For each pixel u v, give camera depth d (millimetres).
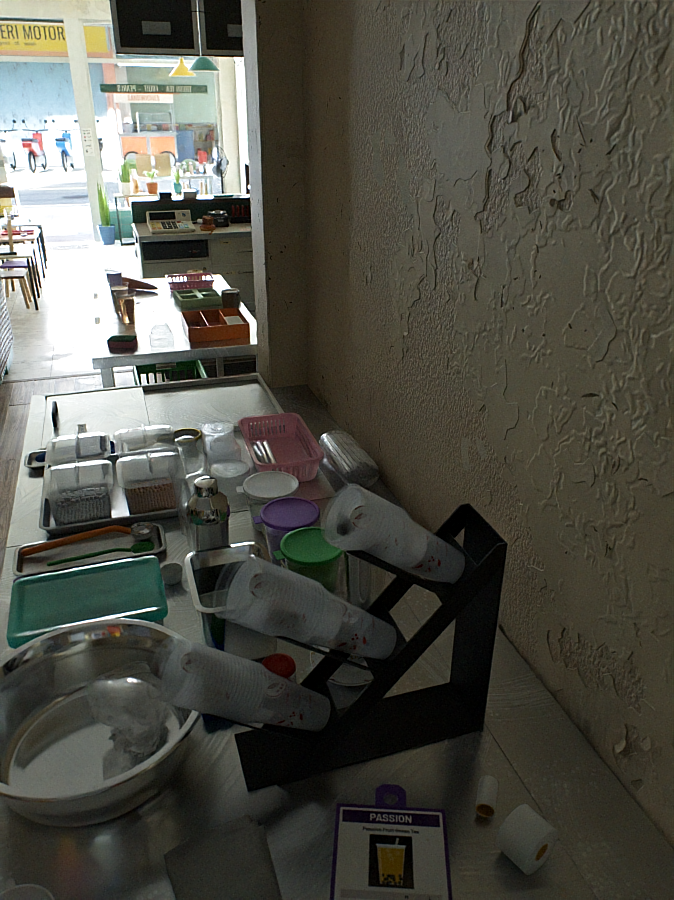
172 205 5272
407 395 1729
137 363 2749
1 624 1416
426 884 946
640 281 920
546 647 1261
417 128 1485
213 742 1160
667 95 838
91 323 3107
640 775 1054
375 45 1636
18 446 3974
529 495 1249
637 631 1020
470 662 1185
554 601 1220
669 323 882
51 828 1021
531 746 1157
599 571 1084
